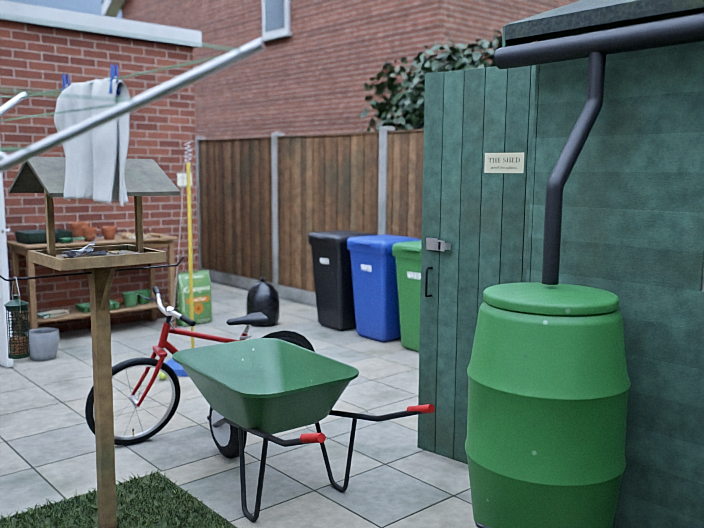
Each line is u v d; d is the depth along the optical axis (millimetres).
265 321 4003
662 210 2258
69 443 3821
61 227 6267
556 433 2052
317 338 6204
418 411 2820
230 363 3576
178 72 6831
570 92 2463
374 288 6017
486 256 3348
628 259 2355
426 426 3685
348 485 3332
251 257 8482
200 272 6736
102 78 6364
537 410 2056
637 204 2317
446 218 3477
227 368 3548
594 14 2296
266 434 2867
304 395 2982
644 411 2360
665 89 2220
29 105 5993
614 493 2163
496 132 3250
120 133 1836
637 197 2315
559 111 2501
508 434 2108
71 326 6418
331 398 3109
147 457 3640
